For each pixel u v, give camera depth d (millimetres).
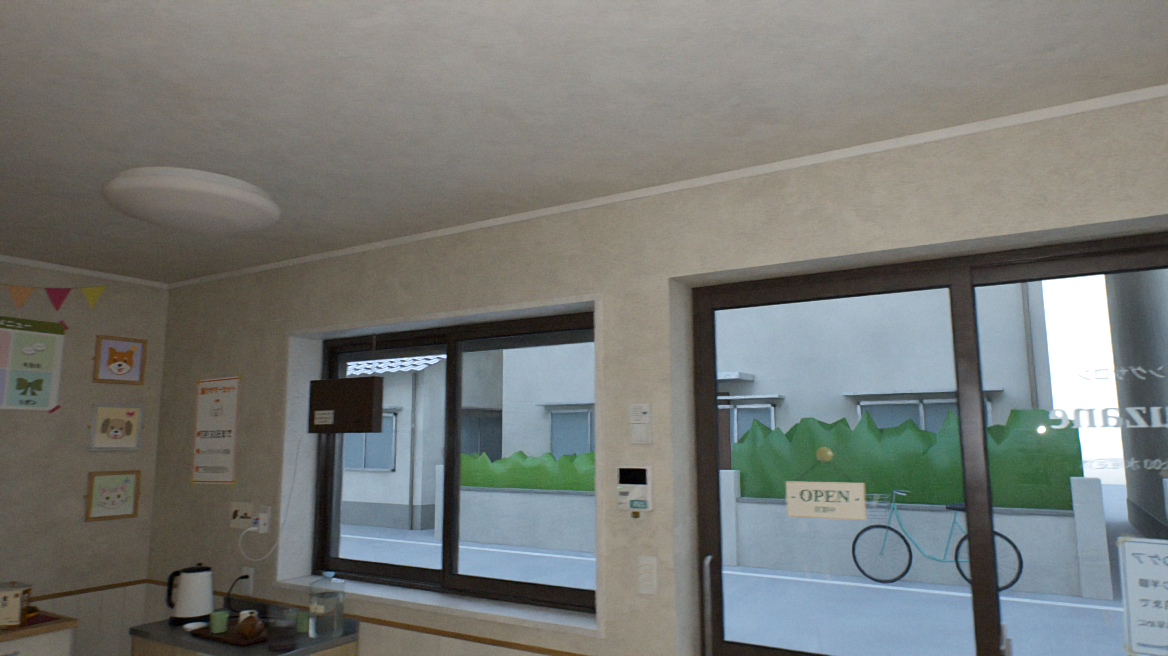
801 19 1497
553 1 1431
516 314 2844
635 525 2389
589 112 1921
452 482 3043
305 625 2970
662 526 2339
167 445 3845
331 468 3486
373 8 1451
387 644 2885
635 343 2467
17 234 3033
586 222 2628
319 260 3376
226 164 2271
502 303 2785
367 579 3218
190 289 3903
